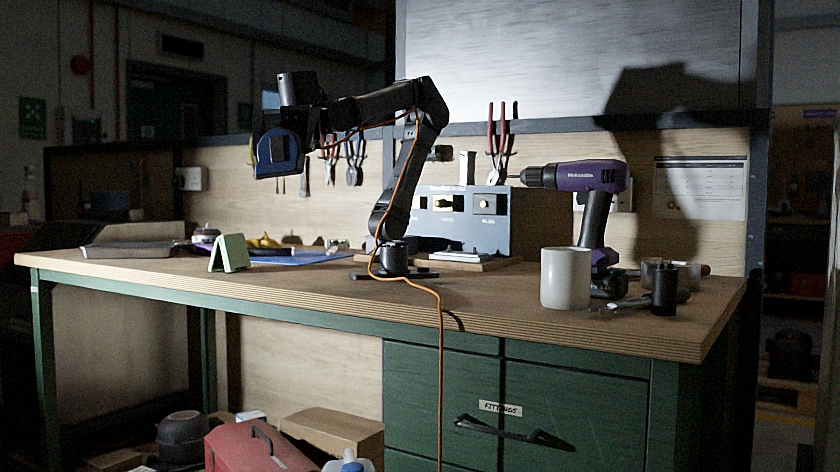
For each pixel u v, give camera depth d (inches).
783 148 220.84
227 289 50.26
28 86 175.77
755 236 55.67
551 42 65.42
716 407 54.47
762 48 60.02
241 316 92.34
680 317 37.66
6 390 85.82
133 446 91.55
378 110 50.41
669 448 34.03
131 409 86.98
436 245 67.21
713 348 54.33
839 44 211.68
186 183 94.50
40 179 180.30
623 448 35.63
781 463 97.24
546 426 38.06
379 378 79.61
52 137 182.61
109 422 83.41
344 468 52.30
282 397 88.98
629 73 61.44
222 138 91.43
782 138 220.79
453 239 66.07
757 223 55.51
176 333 93.49
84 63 186.87
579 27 63.74
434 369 42.05
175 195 97.97
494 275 55.32
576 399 36.95
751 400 56.64
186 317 94.91
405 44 75.01
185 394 93.95
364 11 305.27
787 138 219.94
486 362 39.96
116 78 198.94
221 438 69.19
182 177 94.43
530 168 46.70
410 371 43.09
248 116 247.11
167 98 224.46
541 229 66.92
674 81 59.27
